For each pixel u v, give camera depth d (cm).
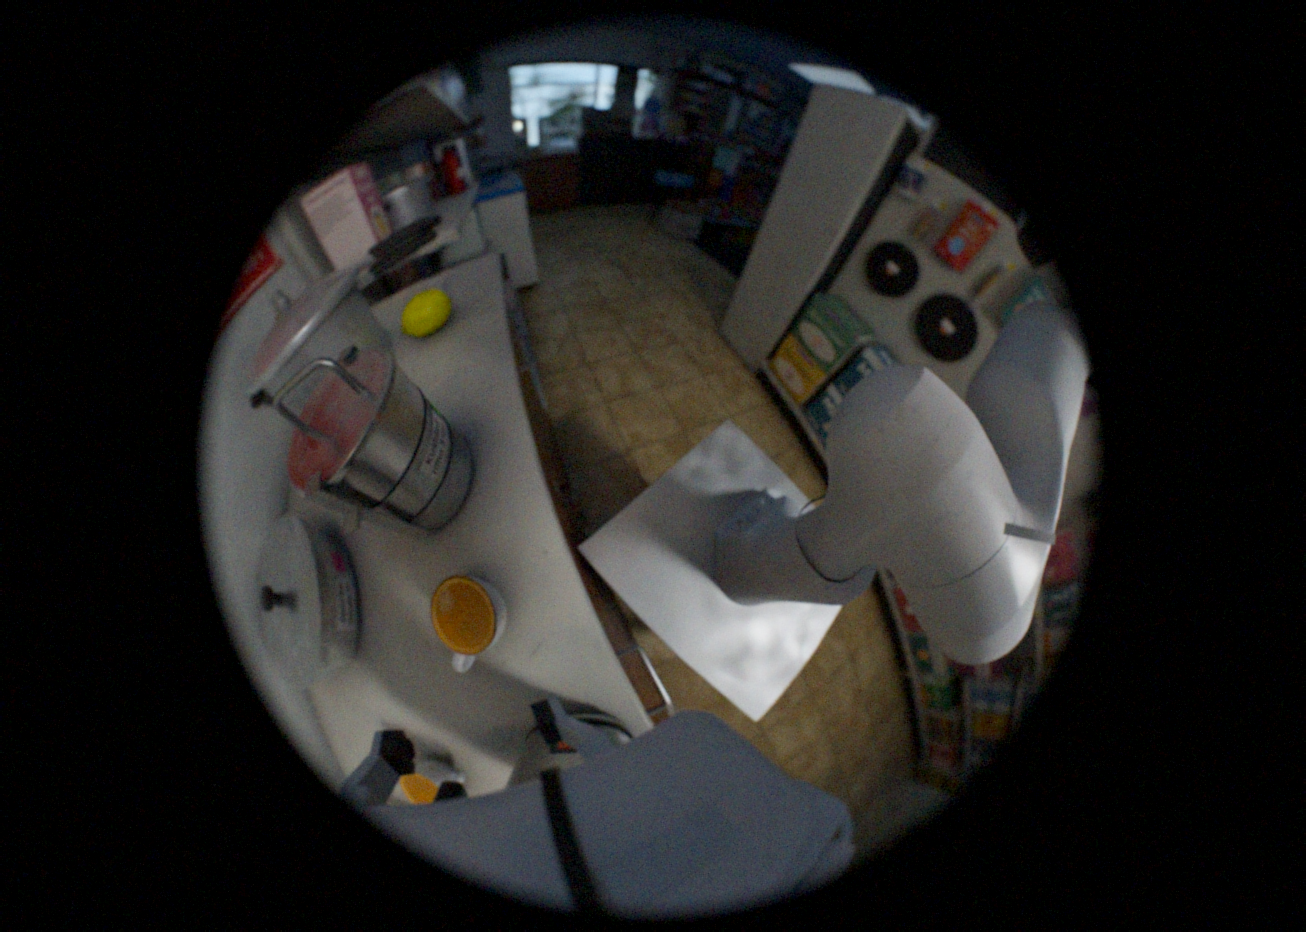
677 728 7.0
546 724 7.6
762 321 127.8
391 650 15.0
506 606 19.7
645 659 27.3
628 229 238.1
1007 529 5.6
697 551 41.4
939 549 8.4
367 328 21.6
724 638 36.1
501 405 27.5
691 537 42.2
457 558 20.5
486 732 14.0
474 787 10.3
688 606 37.7
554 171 204.3
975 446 7.0
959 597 7.4
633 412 131.0
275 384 10.5
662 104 154.9
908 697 76.6
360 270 27.7
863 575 18.2
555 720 7.8
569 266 186.4
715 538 42.0
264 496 11.9
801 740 72.9
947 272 41.7
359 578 16.9
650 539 41.3
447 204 47.2
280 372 10.4
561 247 203.8
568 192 242.3
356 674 12.1
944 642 8.5
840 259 79.5
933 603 9.1
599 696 17.6
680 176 187.0
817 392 123.7
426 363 28.9
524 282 157.4
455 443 20.6
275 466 14.8
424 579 19.0
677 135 196.7
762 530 33.4
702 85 120.0
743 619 37.6
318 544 12.9
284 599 8.2
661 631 35.7
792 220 77.9
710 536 42.6
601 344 148.1
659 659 88.4
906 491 9.6
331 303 13.2
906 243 50.2
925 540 9.1
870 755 63.2
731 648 35.5
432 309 27.2
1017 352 6.2
